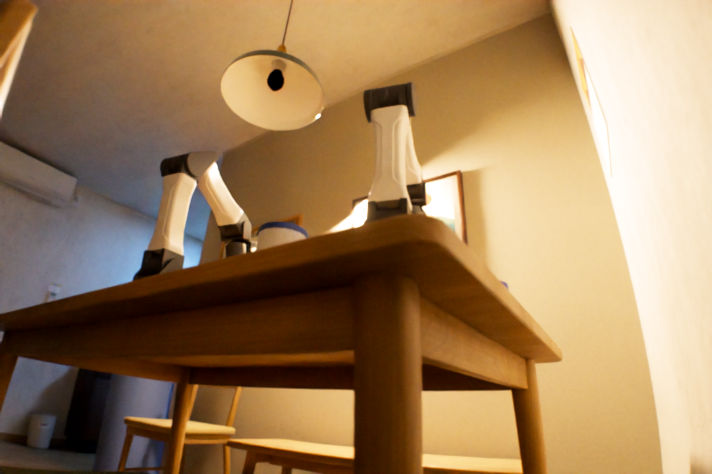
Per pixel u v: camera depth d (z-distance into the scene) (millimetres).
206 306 518
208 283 420
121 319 639
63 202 3546
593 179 1494
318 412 1795
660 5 323
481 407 1413
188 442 1691
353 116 2484
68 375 3400
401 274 359
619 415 1155
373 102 700
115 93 2646
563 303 1392
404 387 316
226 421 2094
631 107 618
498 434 1343
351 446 1638
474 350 535
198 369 1449
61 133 3072
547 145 1662
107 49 2287
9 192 3270
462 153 1901
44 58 2333
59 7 1990
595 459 1144
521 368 778
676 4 281
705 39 247
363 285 368
